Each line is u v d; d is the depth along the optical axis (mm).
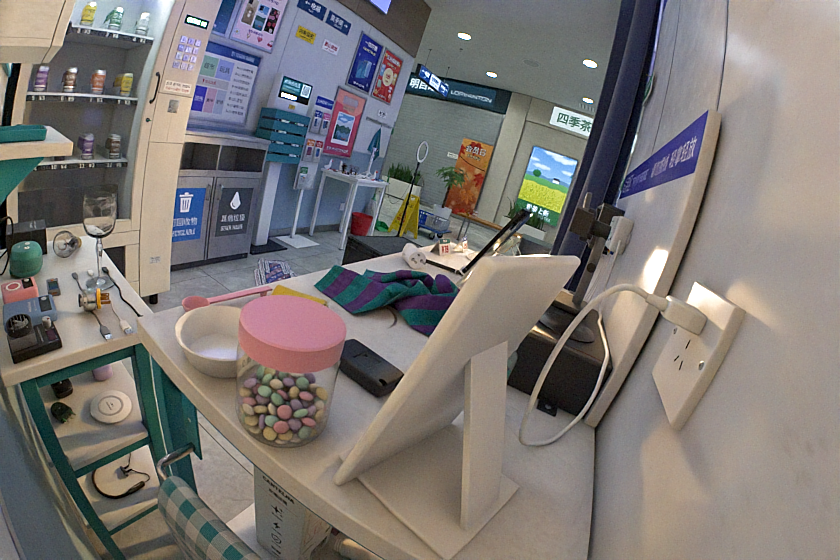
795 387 80
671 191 329
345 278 485
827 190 79
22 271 377
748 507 75
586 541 193
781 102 123
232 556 198
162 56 1088
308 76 2832
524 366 372
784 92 117
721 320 159
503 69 6303
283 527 410
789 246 110
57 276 451
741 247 168
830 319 68
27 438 328
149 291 1534
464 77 7847
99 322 405
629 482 200
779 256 119
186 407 276
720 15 235
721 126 238
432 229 5242
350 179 3361
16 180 241
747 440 99
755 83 161
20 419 331
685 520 113
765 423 91
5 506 84
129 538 574
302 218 3635
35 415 284
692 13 374
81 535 384
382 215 6120
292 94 2536
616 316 417
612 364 341
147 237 1426
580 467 275
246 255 2659
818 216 86
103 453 419
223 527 221
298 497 204
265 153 2393
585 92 5761
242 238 2529
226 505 840
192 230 2080
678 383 188
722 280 186
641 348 308
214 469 944
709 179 256
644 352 306
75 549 238
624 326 357
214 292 2012
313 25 2559
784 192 121
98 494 481
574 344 368
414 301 464
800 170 104
